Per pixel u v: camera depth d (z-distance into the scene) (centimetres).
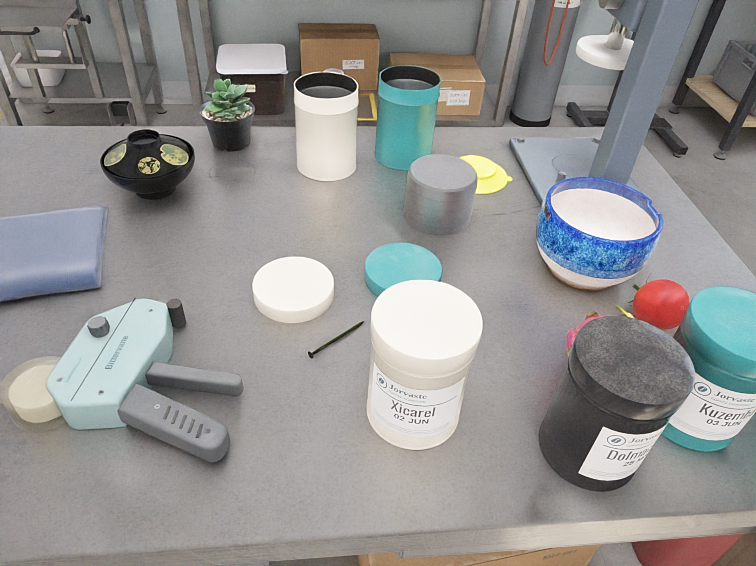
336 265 78.2
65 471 54.6
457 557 103.0
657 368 49.1
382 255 76.9
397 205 89.1
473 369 66.1
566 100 322.3
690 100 329.3
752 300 56.1
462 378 52.9
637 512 54.5
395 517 53.0
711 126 315.2
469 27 290.8
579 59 307.2
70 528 50.8
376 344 51.5
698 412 56.5
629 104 77.0
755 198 264.1
